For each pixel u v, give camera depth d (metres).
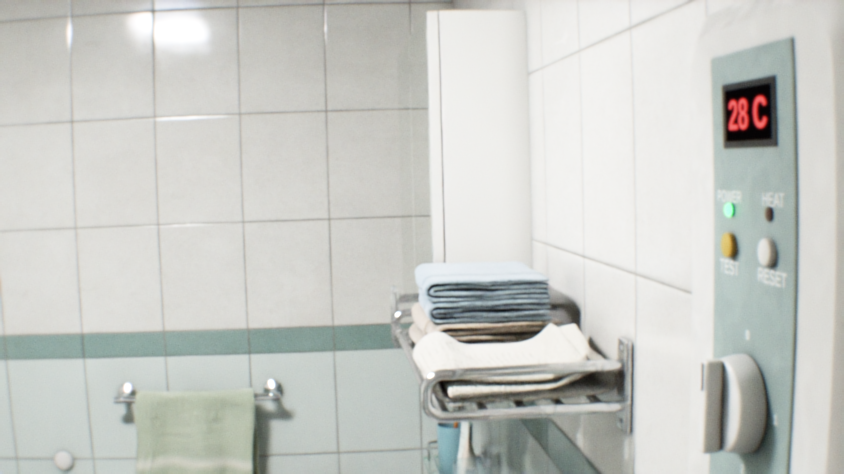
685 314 0.828
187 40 2.162
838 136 0.398
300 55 2.190
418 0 2.205
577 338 1.064
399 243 2.248
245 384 2.241
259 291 2.226
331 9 2.188
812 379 0.427
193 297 2.212
